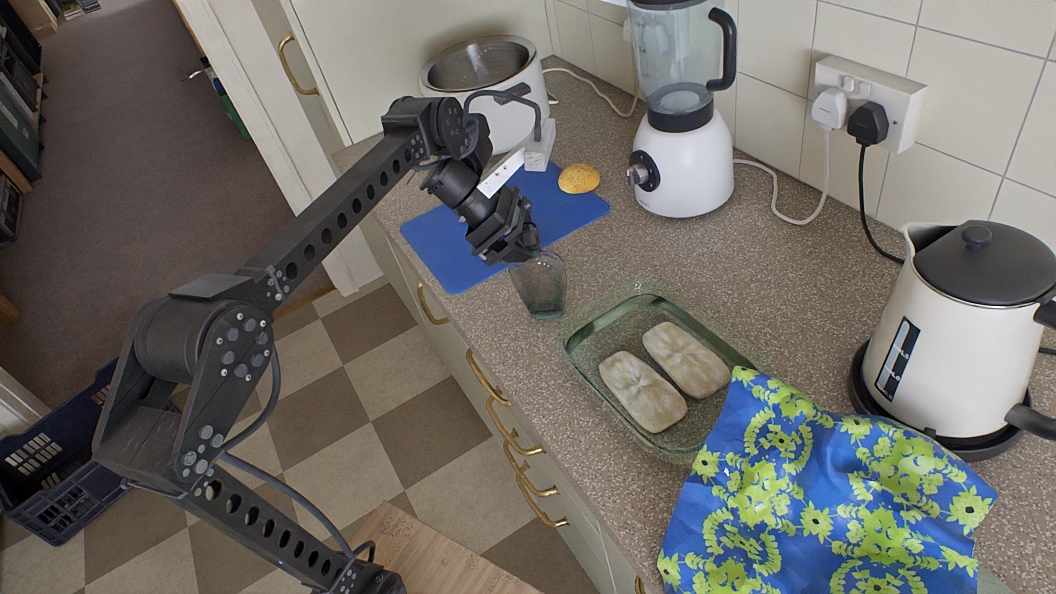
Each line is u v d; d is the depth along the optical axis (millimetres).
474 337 973
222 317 462
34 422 2215
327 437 2059
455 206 863
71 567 1895
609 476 764
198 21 1815
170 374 474
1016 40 697
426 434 1991
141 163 3829
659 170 1020
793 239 990
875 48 848
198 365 450
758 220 1037
